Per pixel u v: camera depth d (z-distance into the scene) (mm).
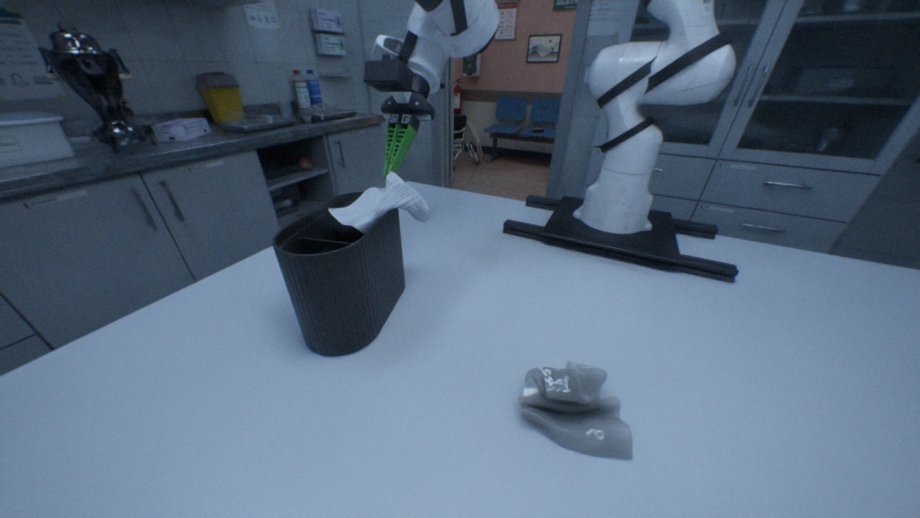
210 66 1760
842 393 428
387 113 591
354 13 2497
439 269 687
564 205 915
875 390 433
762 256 742
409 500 320
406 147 573
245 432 378
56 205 1000
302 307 432
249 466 346
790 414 402
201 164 1318
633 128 658
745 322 548
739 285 642
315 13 2157
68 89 1344
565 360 474
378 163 2281
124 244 1167
